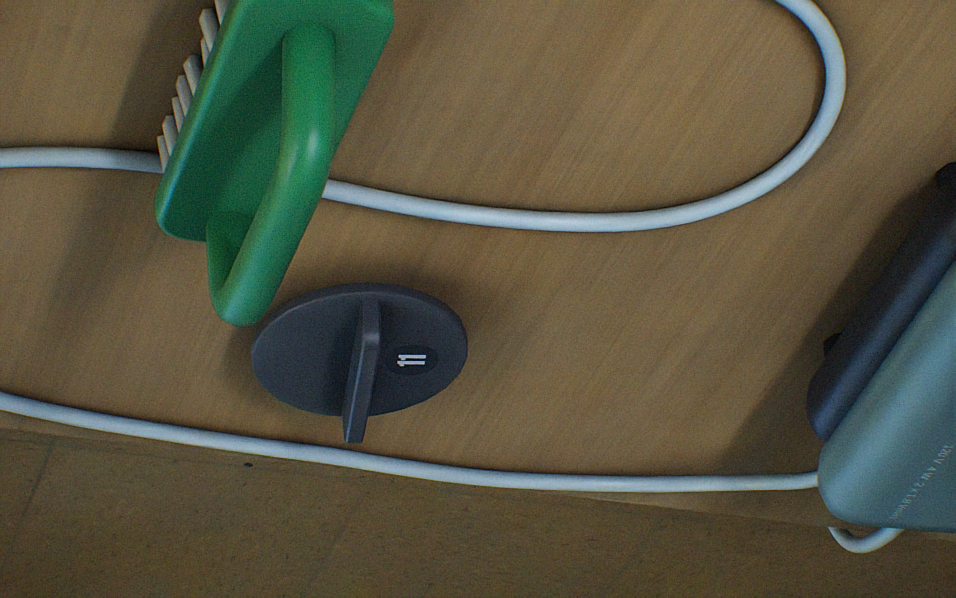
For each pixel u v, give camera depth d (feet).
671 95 2.382
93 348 2.635
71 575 8.165
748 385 2.798
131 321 2.602
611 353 2.724
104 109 2.329
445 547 8.224
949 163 2.500
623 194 2.499
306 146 2.064
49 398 2.702
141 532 7.986
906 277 2.504
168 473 7.719
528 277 2.598
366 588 8.398
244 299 2.188
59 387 2.687
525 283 2.606
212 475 7.750
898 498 2.598
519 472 2.898
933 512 2.627
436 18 2.267
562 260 2.580
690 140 2.439
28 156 2.350
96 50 2.263
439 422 2.805
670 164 2.467
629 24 2.296
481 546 8.238
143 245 2.500
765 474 2.883
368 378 2.558
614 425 2.841
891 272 2.533
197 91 2.195
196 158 2.238
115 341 2.628
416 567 8.313
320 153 2.068
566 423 2.829
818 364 2.776
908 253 2.499
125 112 2.335
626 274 2.609
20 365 2.648
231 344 2.650
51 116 2.331
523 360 2.720
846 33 2.332
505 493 7.982
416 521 8.075
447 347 2.609
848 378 2.623
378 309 2.529
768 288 2.651
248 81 2.160
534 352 2.710
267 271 2.154
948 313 2.400
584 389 2.776
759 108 2.409
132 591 8.282
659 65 2.346
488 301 2.627
